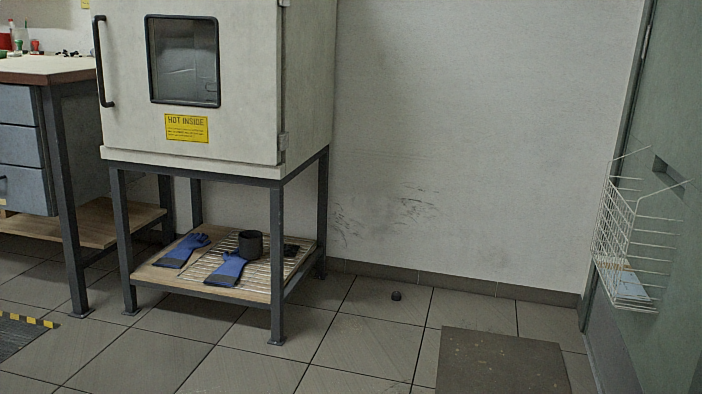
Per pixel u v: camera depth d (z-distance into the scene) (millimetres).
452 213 2131
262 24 1455
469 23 1895
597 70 1836
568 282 2097
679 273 1165
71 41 2332
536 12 1829
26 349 1722
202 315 1968
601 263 1499
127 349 1751
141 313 1961
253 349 1783
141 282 1894
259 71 1499
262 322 1941
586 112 1887
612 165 1793
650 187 1429
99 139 1971
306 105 1751
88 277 2201
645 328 1332
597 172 1941
